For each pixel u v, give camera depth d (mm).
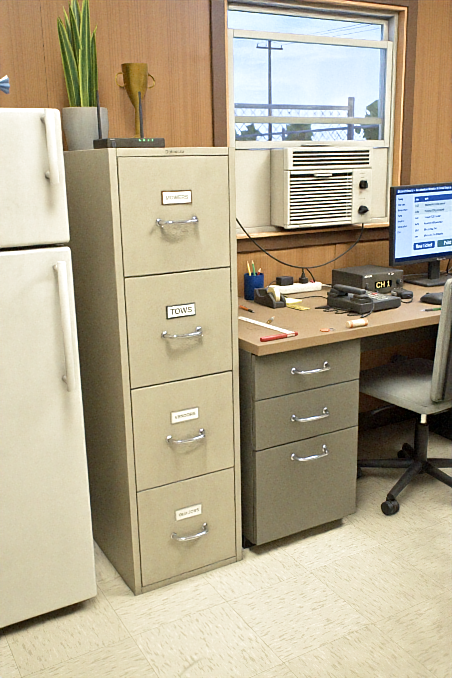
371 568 2233
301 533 2450
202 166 1928
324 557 2300
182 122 2564
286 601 2075
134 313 1918
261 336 2198
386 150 3128
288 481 2290
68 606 2074
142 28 2419
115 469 2109
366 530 2461
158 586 2149
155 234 1901
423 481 2822
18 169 1687
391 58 3024
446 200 2947
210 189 1955
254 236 2784
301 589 2132
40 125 1691
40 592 1953
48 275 1778
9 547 1879
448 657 1829
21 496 1865
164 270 1936
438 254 2992
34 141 1692
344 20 2904
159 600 2093
